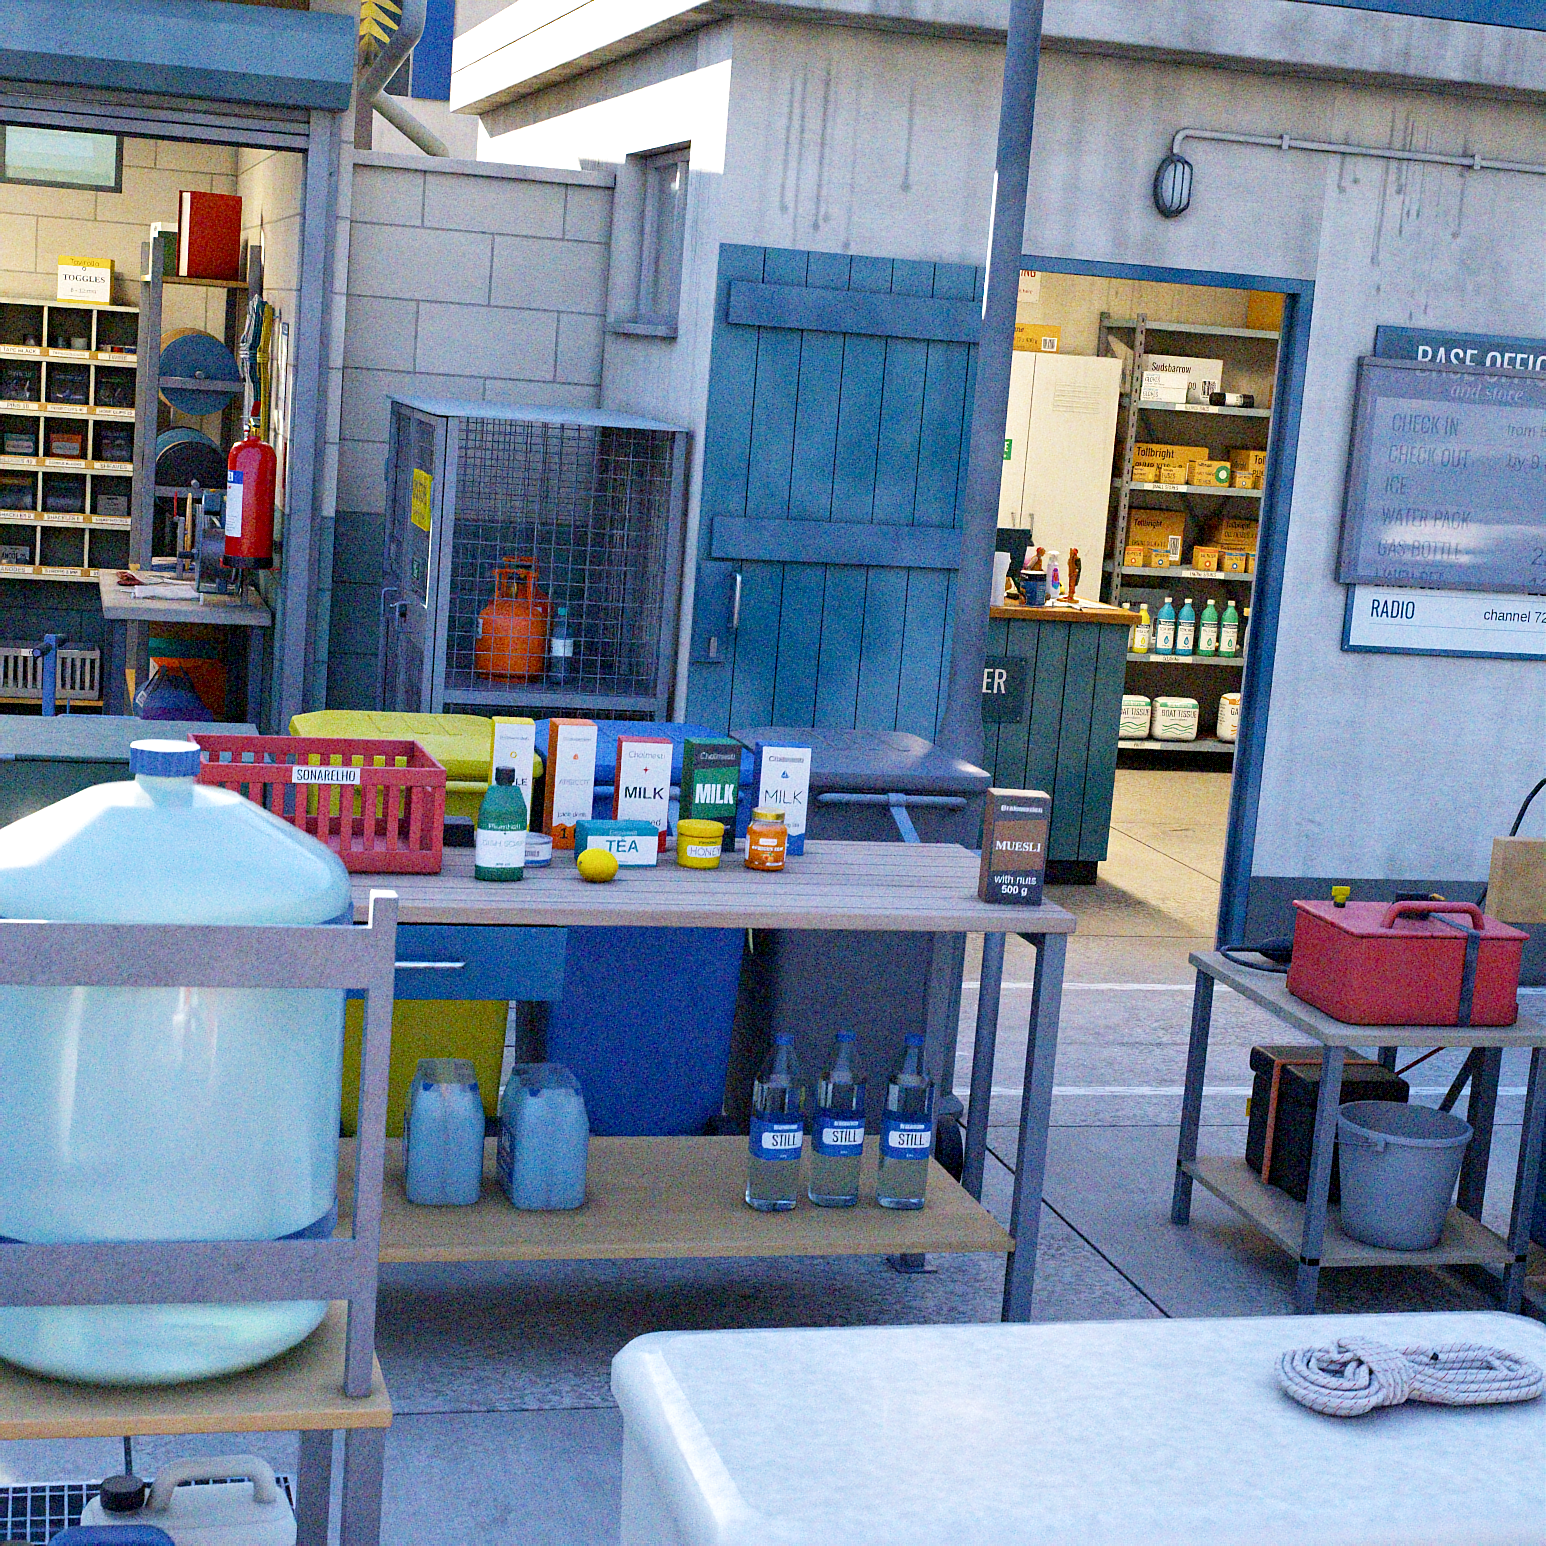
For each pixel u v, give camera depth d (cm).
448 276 832.3
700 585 707.4
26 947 242.5
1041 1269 522.9
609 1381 450.6
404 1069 539.0
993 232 591.0
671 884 450.8
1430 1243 509.4
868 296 709.9
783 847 468.7
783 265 701.9
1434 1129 521.6
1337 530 767.3
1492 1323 335.6
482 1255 434.7
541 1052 554.3
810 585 720.9
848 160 711.2
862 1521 264.9
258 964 248.3
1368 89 745.9
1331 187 748.2
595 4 817.1
